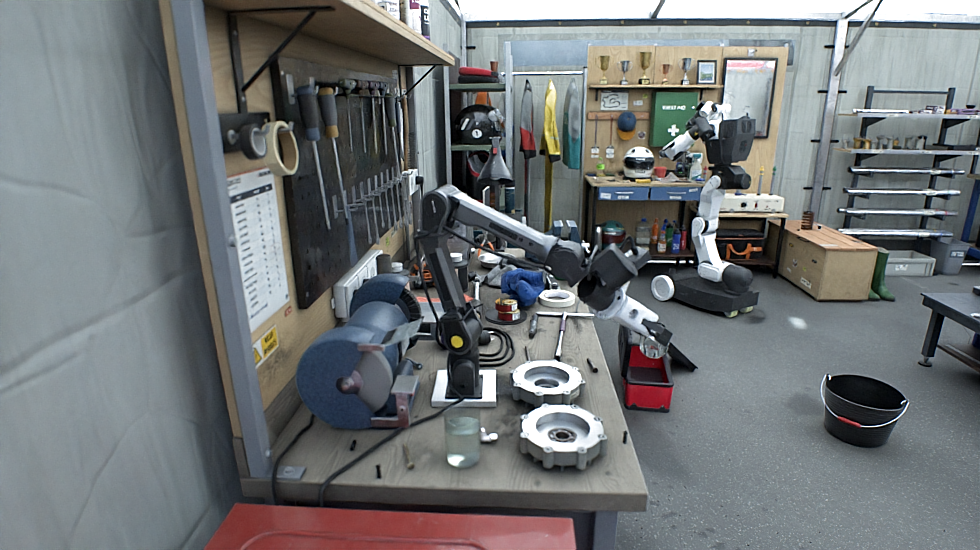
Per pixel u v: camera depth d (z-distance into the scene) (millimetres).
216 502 952
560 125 4913
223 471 980
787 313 3901
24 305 574
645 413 2667
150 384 769
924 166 4788
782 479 2168
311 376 915
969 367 3040
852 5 4263
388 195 1808
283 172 913
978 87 4543
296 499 957
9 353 548
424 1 1784
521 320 1567
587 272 985
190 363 887
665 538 1885
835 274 4019
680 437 2467
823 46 4527
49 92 587
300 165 1073
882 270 4187
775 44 6842
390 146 1899
